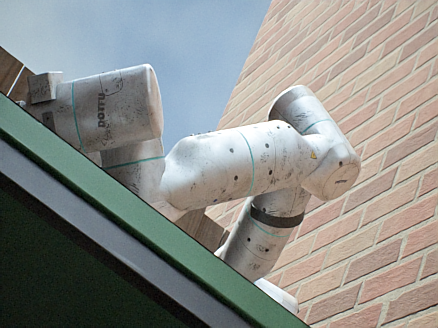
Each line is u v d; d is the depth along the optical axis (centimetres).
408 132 255.0
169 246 111.0
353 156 179.4
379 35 310.2
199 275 111.8
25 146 106.1
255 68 419.6
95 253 109.9
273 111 187.2
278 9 437.5
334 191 182.3
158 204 159.2
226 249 202.9
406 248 224.2
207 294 112.8
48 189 107.1
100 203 108.5
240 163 167.4
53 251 122.6
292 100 185.5
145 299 121.8
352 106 299.0
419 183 235.1
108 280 122.1
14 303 141.3
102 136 150.2
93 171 109.0
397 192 242.8
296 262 274.9
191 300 111.7
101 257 110.0
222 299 113.1
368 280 232.2
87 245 109.3
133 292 121.7
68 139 150.1
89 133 149.8
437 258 210.0
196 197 164.0
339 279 245.9
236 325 113.5
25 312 142.1
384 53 298.5
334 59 336.1
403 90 271.7
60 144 108.0
